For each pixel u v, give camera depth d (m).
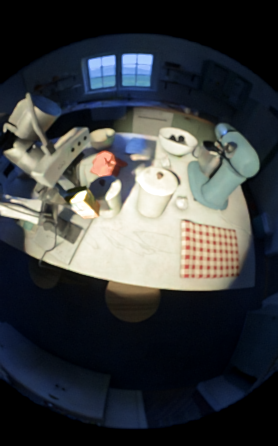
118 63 0.534
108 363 0.842
